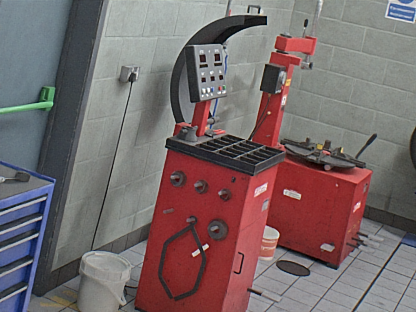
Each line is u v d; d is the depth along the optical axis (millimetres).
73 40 4368
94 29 4321
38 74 4225
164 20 5084
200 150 4345
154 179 5492
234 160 4270
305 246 5883
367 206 7251
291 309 4950
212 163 4338
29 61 4124
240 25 5335
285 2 7304
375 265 6075
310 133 7470
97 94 4506
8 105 4045
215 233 4285
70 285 4624
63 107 4379
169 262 4416
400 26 7192
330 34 7426
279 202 5961
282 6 7250
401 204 7148
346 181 5778
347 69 7359
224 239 4300
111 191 4936
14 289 3162
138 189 5290
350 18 7361
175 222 4410
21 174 3166
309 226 5872
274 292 5152
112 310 4337
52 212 4384
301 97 7513
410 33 7157
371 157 7256
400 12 7192
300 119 7510
